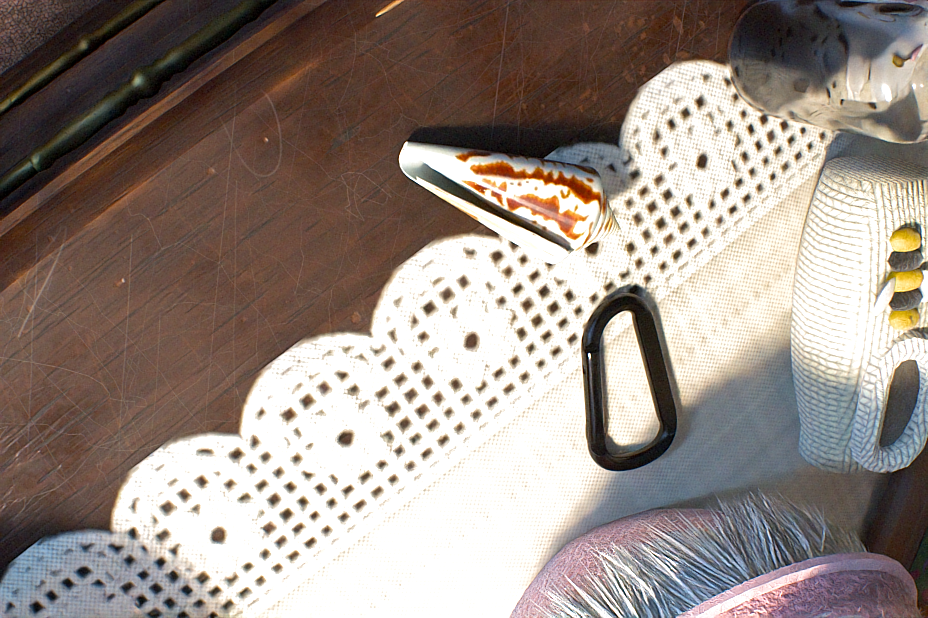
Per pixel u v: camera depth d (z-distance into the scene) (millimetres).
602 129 327
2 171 489
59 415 287
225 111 286
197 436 303
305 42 292
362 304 312
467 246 319
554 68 316
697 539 302
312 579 327
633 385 353
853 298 335
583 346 338
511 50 310
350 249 307
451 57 304
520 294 329
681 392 362
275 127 290
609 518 364
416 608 344
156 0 638
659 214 341
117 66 517
